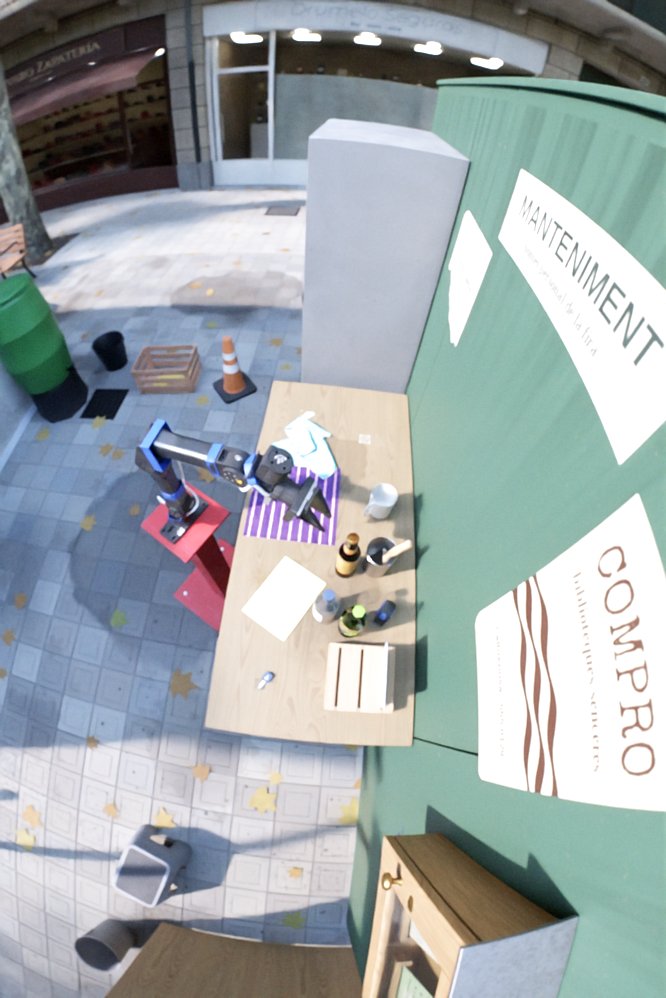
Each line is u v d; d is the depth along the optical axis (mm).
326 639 1010
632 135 210
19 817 1157
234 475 806
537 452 509
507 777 426
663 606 247
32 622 1730
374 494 1208
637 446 303
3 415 2159
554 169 392
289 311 3248
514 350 591
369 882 933
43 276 3771
